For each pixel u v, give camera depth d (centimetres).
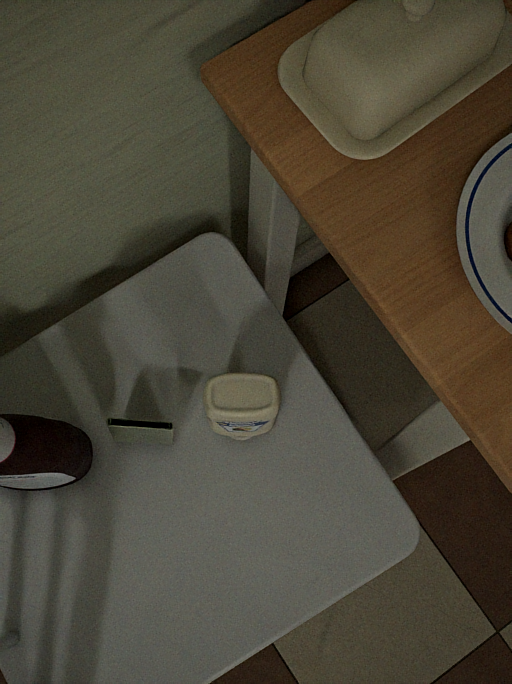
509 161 58.8
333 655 120.5
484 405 55.7
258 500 81.5
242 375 70.1
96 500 81.1
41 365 84.7
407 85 56.6
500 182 58.4
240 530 80.7
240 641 77.8
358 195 59.7
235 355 85.6
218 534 80.5
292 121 61.3
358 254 58.5
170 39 61.7
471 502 127.3
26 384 84.1
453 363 56.4
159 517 80.8
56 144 64.3
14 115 58.1
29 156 63.5
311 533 80.8
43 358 84.9
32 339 85.5
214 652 77.5
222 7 62.3
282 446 83.1
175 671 77.0
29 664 76.8
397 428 130.2
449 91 61.4
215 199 92.8
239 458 82.6
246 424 74.1
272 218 81.6
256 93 61.8
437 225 59.3
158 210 86.0
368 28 56.5
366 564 80.1
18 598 78.3
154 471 82.0
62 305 92.1
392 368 132.9
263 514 81.2
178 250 88.7
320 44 56.9
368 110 56.7
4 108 56.8
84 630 77.7
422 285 57.9
